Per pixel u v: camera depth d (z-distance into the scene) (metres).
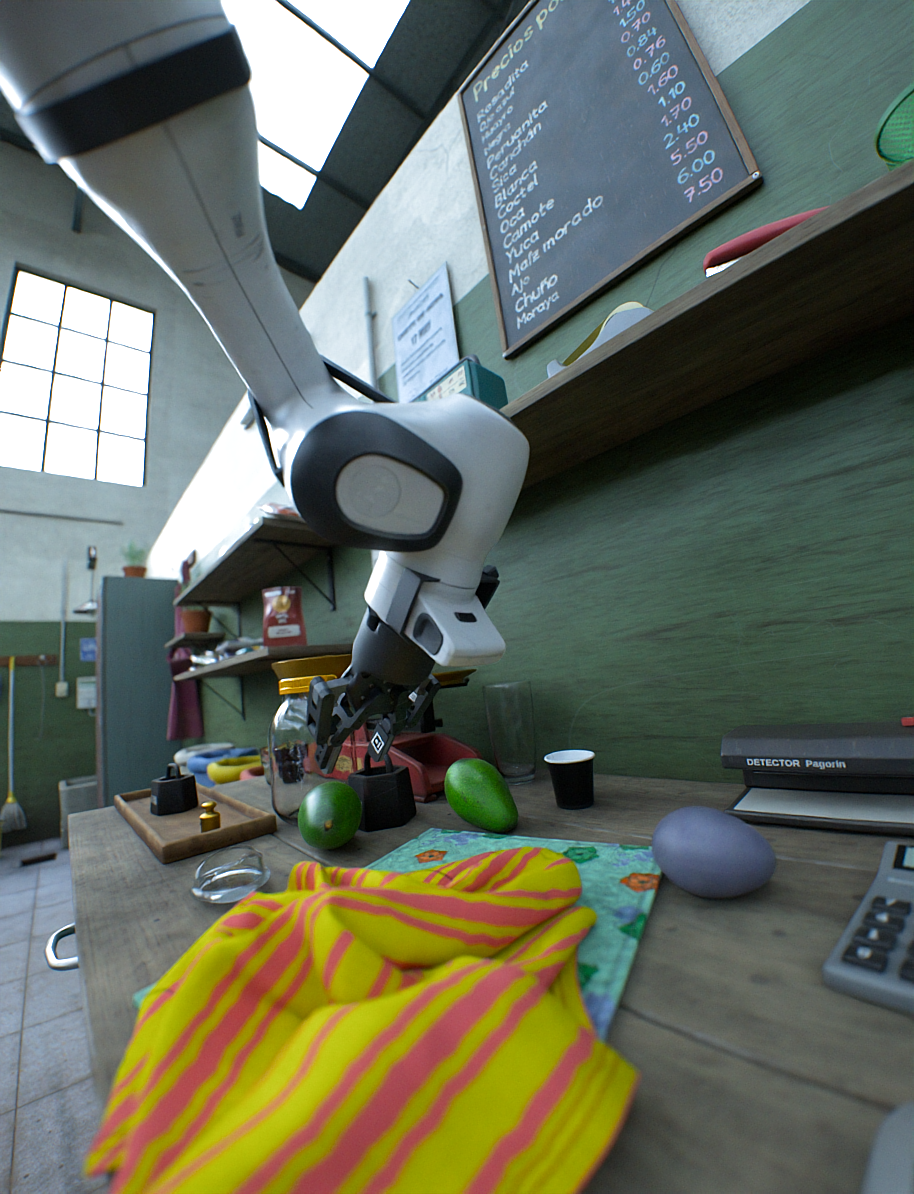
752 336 0.428
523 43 0.783
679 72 0.560
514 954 0.236
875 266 0.339
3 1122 0.883
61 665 3.574
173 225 0.217
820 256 0.330
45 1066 1.072
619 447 0.651
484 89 0.865
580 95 0.687
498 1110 0.132
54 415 3.927
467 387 0.662
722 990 0.201
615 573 0.652
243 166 0.209
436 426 0.292
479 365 0.679
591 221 0.675
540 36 0.751
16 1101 0.947
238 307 0.289
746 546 0.524
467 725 0.870
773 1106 0.136
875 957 0.181
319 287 1.450
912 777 0.338
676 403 0.546
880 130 0.313
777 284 0.360
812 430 0.473
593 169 0.671
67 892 2.288
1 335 3.675
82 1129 0.882
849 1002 0.175
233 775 1.201
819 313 0.397
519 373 0.796
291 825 0.562
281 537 1.174
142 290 4.574
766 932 0.238
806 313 0.397
